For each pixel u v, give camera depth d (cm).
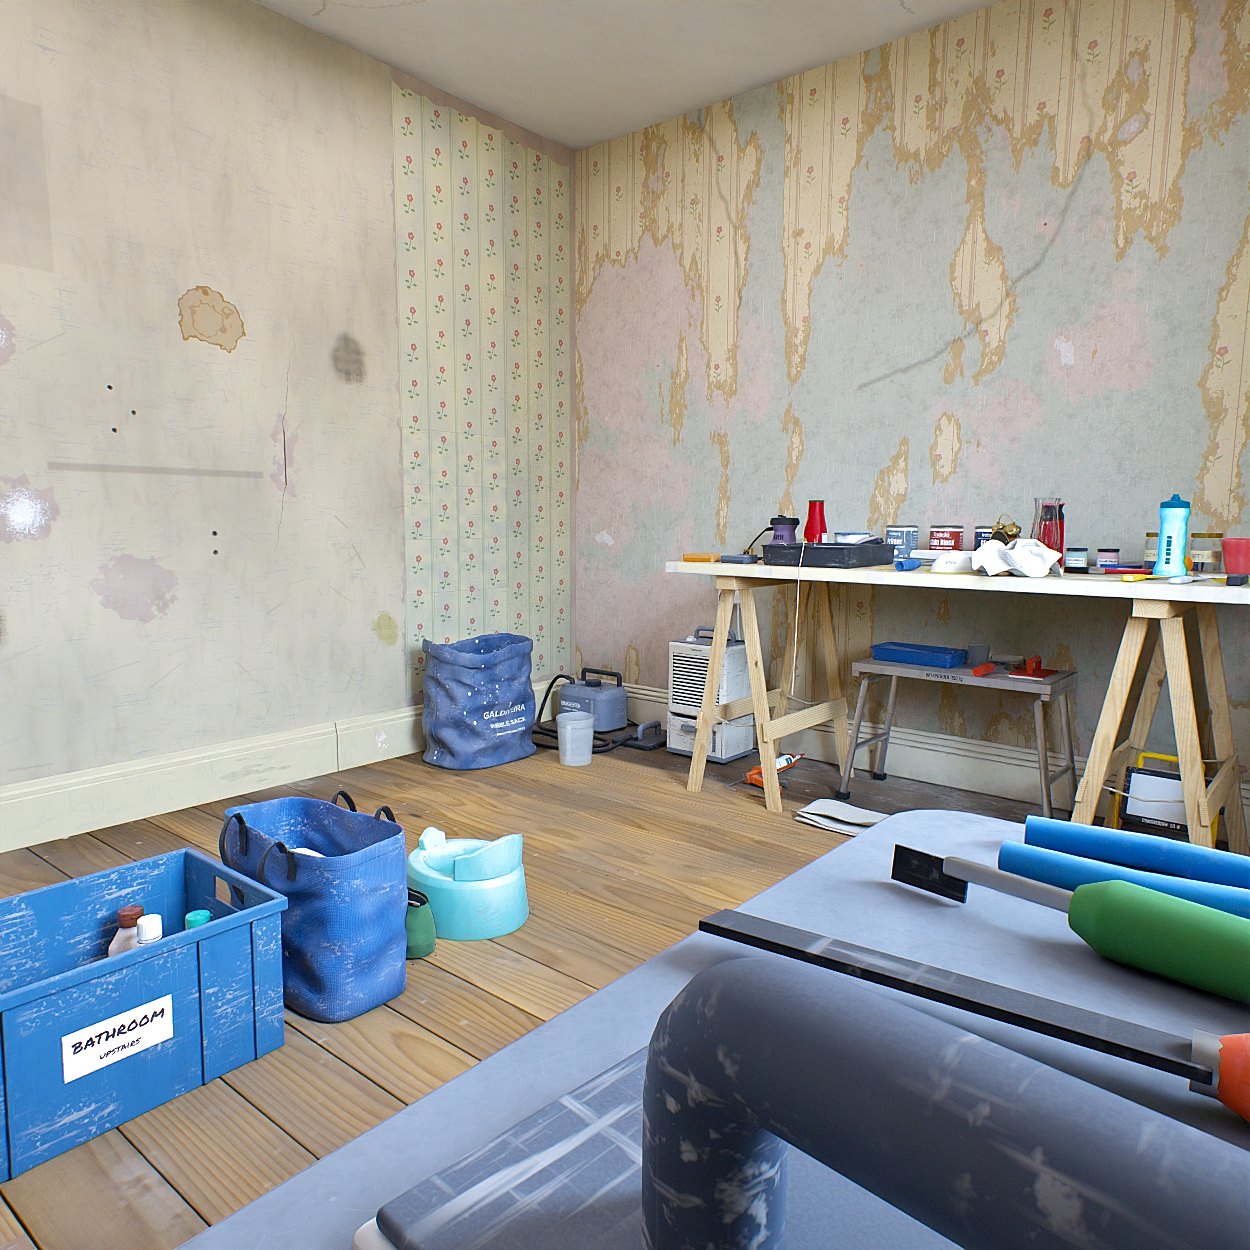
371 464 336.2
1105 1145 12.9
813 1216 20.0
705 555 296.0
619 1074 24.9
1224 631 263.7
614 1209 20.1
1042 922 38.4
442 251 353.3
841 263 328.7
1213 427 261.3
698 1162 17.7
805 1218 19.9
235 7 286.3
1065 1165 12.9
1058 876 41.1
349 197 321.0
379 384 336.2
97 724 271.3
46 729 261.1
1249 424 255.9
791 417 346.8
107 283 264.1
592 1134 22.5
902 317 316.0
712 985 17.8
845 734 328.9
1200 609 255.6
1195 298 261.5
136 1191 128.0
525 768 337.9
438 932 202.4
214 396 289.9
